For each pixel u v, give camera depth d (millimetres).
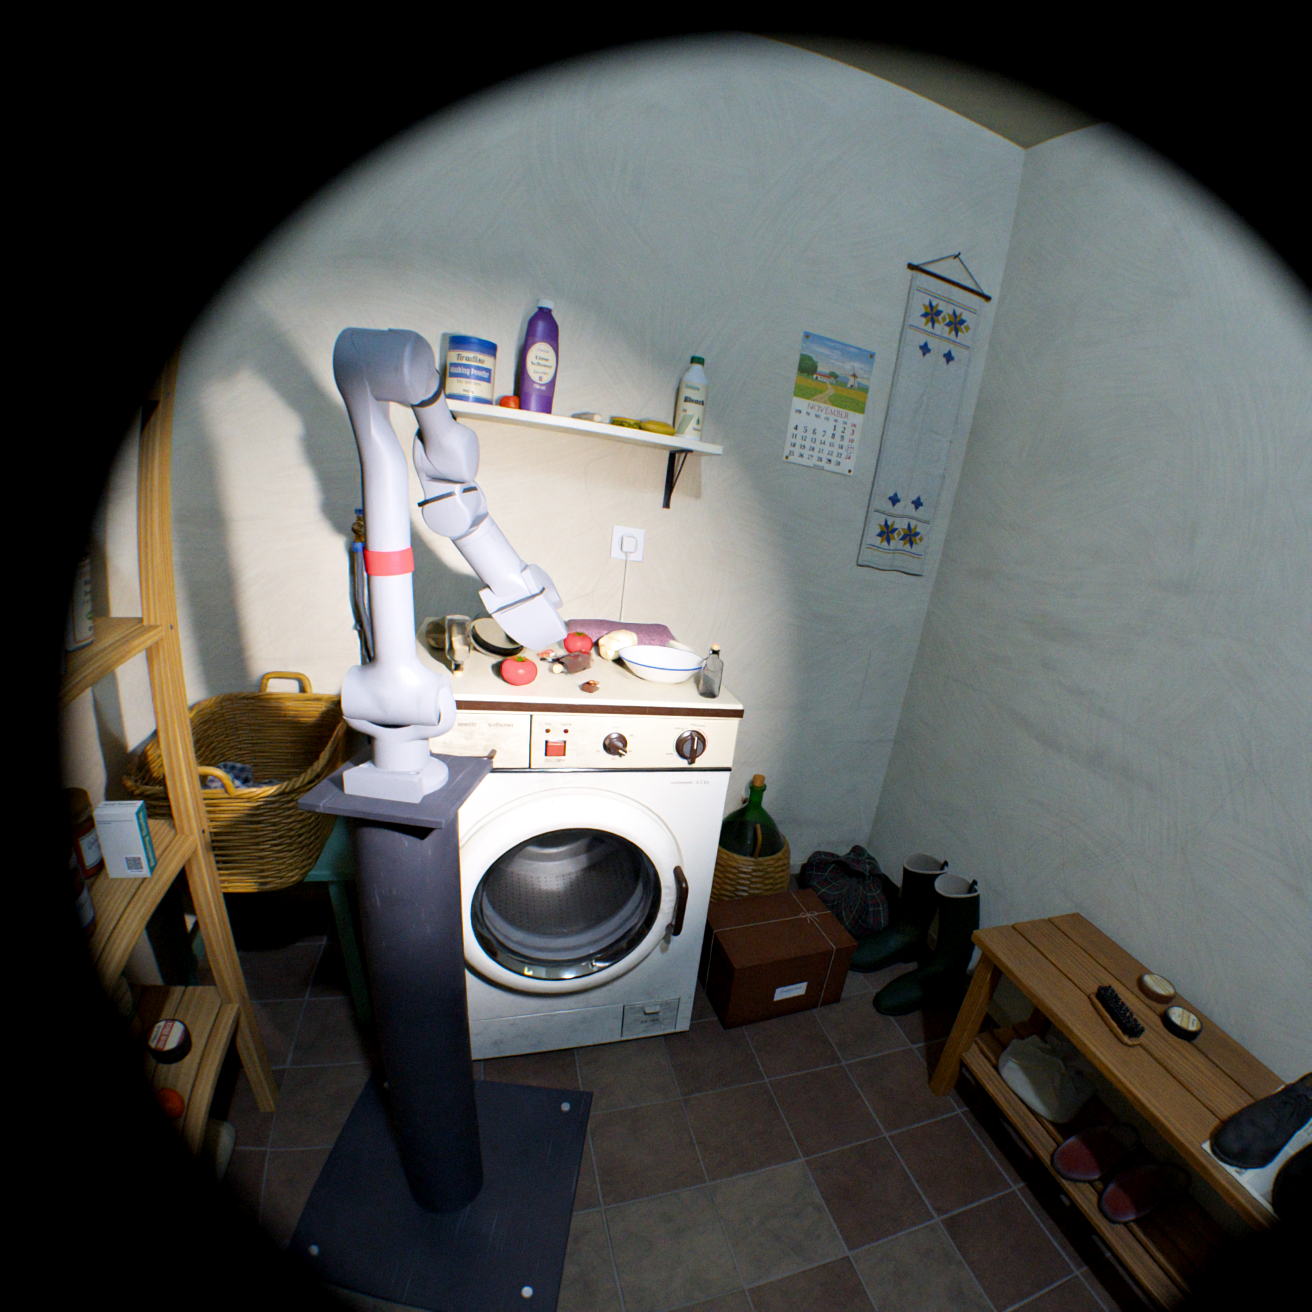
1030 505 1586
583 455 1454
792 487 1672
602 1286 907
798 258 1442
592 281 1310
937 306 1603
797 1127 1267
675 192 1289
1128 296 1273
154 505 654
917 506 1818
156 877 714
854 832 2247
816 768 2071
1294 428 973
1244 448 1067
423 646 1165
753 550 1701
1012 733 1646
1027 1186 1191
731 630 1768
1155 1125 873
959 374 1703
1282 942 1004
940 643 1924
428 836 708
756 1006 1503
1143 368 1258
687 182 1288
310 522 1289
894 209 1468
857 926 1866
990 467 1720
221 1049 844
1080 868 1436
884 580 1888
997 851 1689
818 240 1440
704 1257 983
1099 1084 1346
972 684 1791
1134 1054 993
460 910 806
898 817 2115
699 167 1282
